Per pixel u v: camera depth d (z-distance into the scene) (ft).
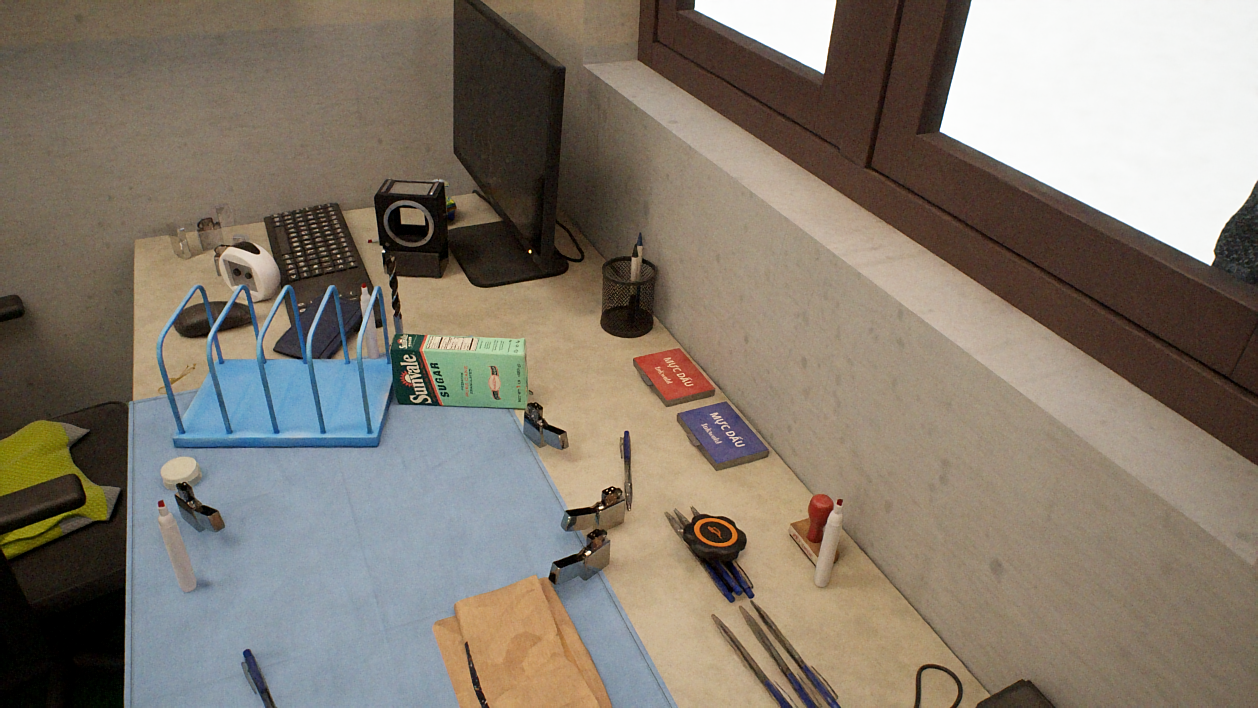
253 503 3.392
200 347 4.251
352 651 2.856
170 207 5.221
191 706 2.674
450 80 5.486
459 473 3.573
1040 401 2.435
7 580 3.842
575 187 5.396
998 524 2.651
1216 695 2.099
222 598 3.013
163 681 2.741
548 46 5.339
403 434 3.763
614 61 4.970
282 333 4.376
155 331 4.351
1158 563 2.173
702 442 3.725
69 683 5.121
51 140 4.793
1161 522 2.142
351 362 4.084
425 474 3.561
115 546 4.446
